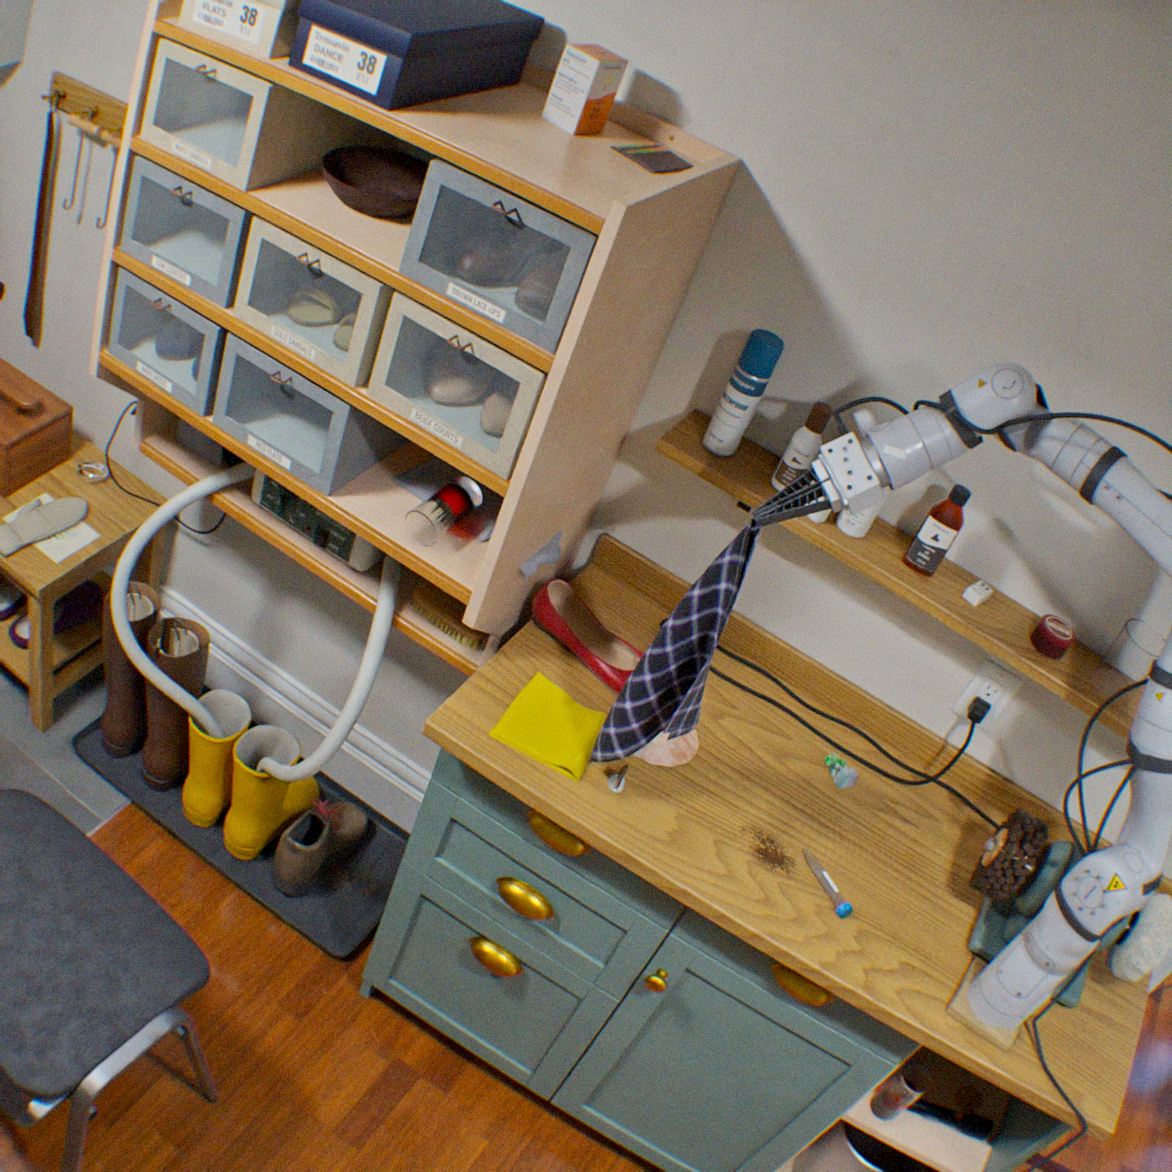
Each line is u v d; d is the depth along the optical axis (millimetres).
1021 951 1468
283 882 2343
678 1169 2036
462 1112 2132
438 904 1959
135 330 1907
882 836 1774
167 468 2119
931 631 1826
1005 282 1534
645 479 1942
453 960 2031
